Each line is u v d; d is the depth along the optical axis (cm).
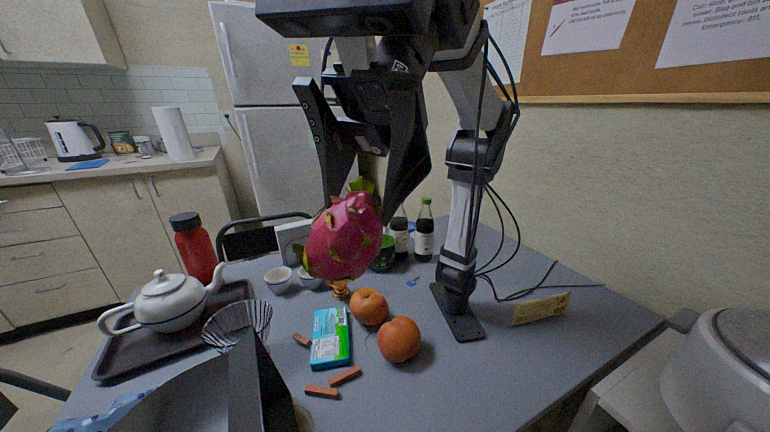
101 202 139.1
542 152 81.9
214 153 171.5
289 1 17.3
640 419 44.4
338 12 16.2
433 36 26.6
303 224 81.1
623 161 64.1
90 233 141.9
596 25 62.6
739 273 51.3
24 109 152.6
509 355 53.5
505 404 44.9
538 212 87.2
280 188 165.8
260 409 27.6
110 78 163.1
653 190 60.2
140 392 47.0
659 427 43.3
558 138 76.7
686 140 54.0
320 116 23.6
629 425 44.2
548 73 74.6
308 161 167.2
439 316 63.3
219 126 197.0
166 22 164.8
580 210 75.3
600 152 68.0
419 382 48.5
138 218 148.9
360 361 52.5
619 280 70.0
